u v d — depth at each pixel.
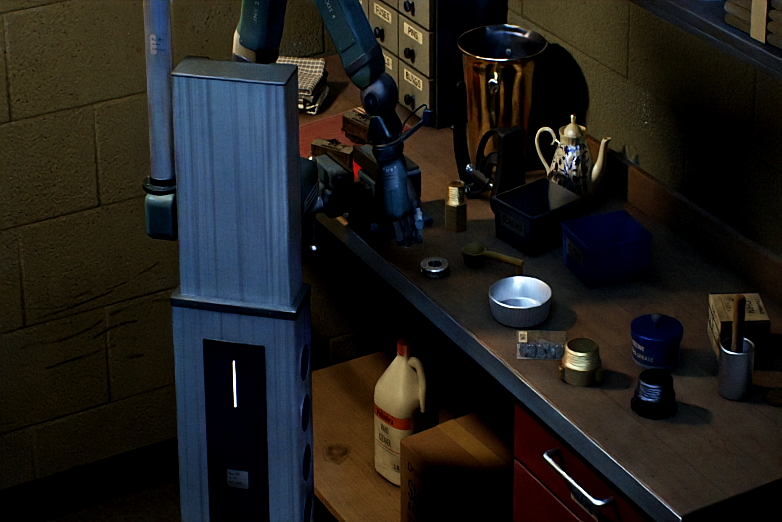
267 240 3.916
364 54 3.874
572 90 4.579
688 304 3.978
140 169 5.080
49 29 4.854
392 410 4.850
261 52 3.966
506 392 5.074
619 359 3.786
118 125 5.017
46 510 5.208
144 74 5.014
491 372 3.834
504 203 4.195
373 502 4.849
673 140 4.246
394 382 4.857
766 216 3.999
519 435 3.837
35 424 5.131
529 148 4.547
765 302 3.982
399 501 4.852
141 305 5.188
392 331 5.463
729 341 3.673
